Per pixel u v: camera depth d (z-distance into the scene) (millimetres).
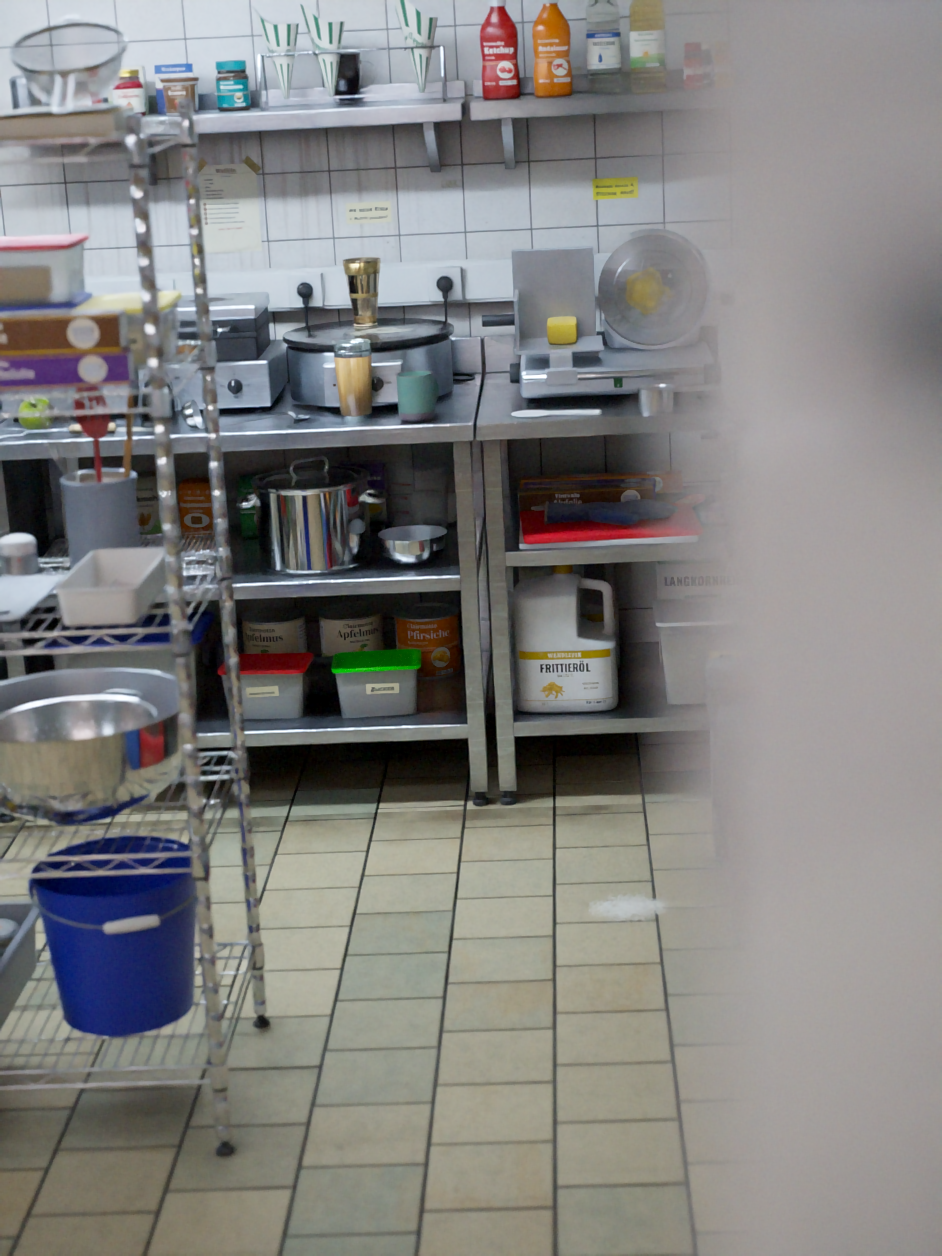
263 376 5078
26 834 3616
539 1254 3294
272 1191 3508
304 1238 3370
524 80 5313
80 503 3675
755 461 257
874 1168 250
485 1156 3580
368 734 5093
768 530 255
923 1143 237
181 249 5463
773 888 267
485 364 5493
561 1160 3556
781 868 264
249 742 5108
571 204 5402
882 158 218
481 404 5073
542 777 5301
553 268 5117
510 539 5079
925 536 219
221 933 4499
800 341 241
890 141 216
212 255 5464
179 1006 3741
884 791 235
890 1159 245
